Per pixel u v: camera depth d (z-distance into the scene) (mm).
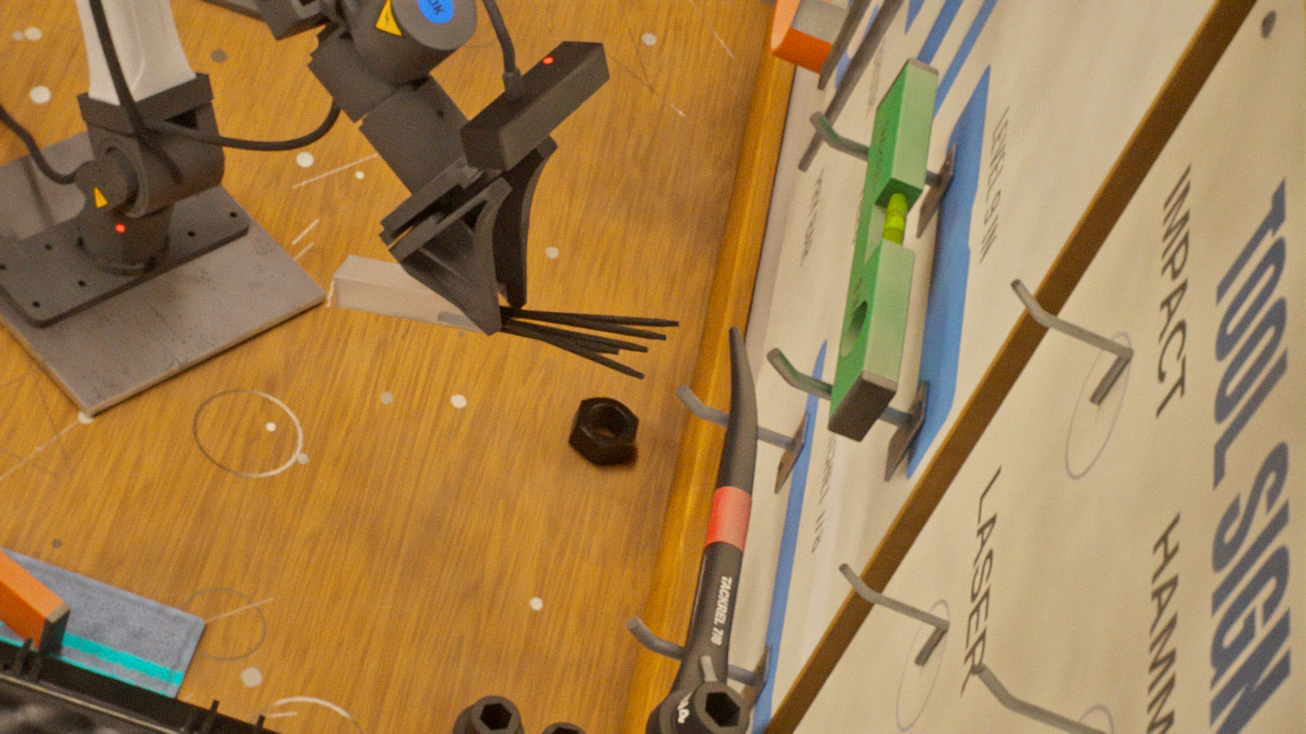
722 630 1380
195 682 1741
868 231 1272
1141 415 898
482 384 1983
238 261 1974
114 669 1723
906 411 1261
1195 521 810
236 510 1840
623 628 1877
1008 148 1233
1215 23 984
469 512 1902
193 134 1783
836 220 1637
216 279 1956
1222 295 856
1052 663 904
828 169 1734
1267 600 731
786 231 1824
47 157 1983
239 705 1740
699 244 2151
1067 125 1136
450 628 1831
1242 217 862
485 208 1598
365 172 2088
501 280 1702
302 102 2117
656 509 1957
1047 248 1099
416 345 1988
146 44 1802
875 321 1203
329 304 1988
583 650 1854
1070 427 978
